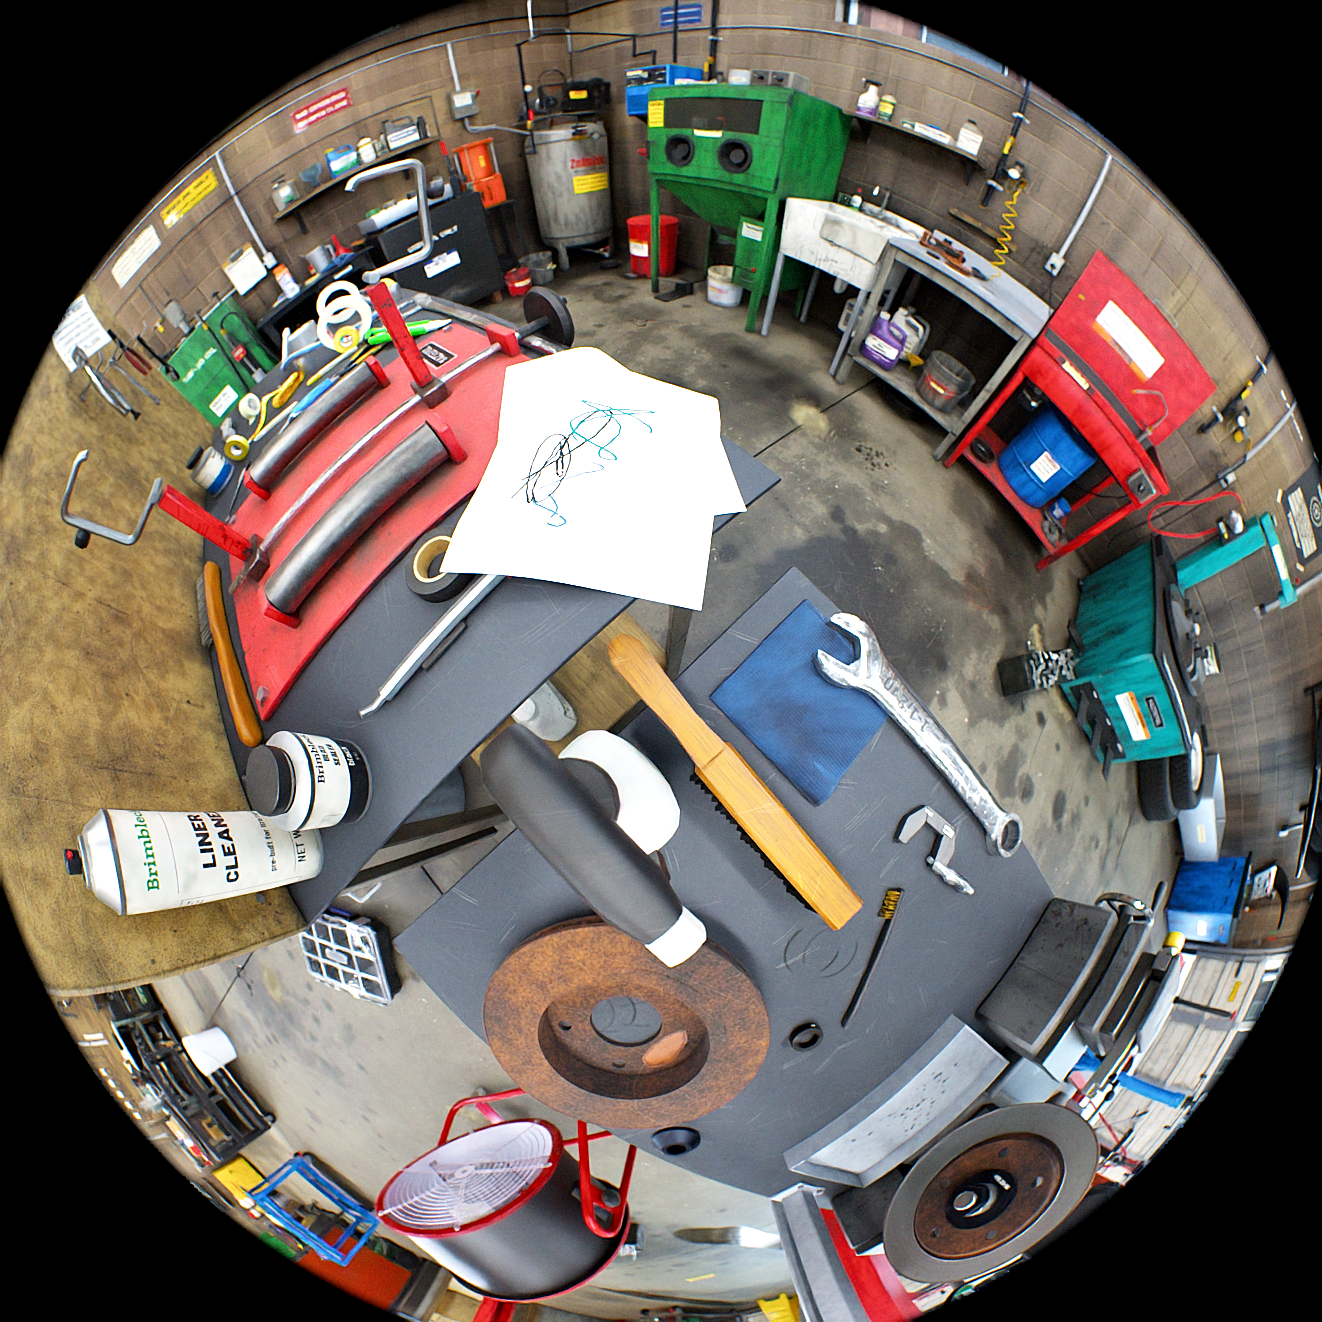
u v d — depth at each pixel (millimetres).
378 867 388
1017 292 670
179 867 87
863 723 379
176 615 225
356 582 282
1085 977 168
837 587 1270
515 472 303
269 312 819
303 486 318
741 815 301
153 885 62
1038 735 1136
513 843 355
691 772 373
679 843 357
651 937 101
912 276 1051
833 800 366
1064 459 904
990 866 338
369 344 388
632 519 291
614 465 302
